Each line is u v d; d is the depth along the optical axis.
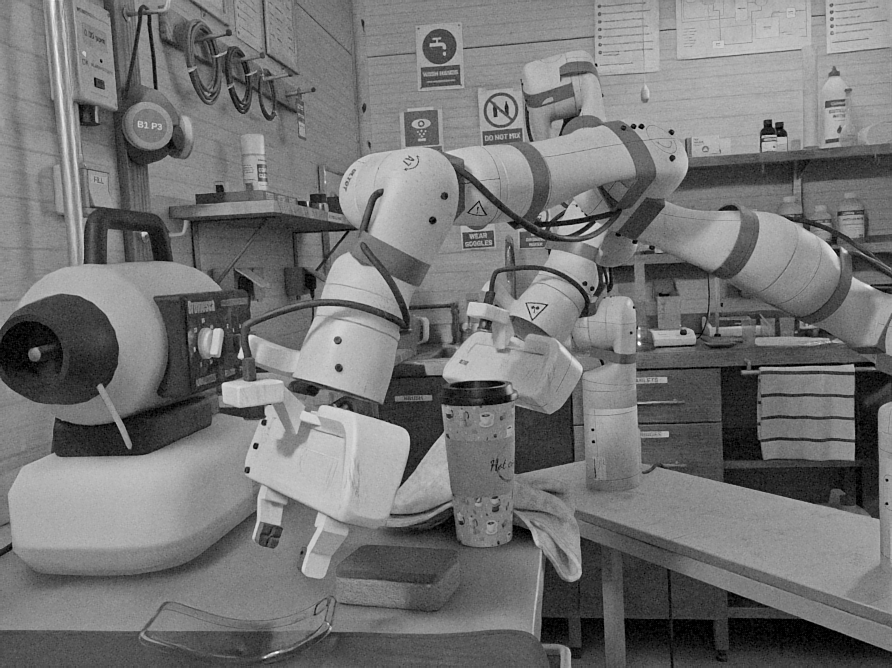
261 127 2.033
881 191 2.766
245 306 0.966
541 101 1.234
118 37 1.362
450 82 2.930
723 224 0.930
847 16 2.732
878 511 2.612
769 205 2.818
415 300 3.015
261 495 0.702
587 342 1.457
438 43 2.925
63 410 0.802
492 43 2.903
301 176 2.323
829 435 2.269
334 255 2.551
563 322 0.990
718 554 1.120
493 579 0.766
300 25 2.370
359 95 2.982
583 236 0.790
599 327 1.434
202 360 0.849
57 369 0.777
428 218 0.663
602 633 2.660
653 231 0.918
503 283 2.966
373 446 0.586
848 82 2.753
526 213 0.772
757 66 2.788
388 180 0.654
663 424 2.381
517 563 0.804
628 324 1.430
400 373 2.468
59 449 0.838
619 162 0.816
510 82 2.905
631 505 1.361
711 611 2.404
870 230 2.781
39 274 1.165
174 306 0.814
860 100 2.752
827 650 2.479
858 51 2.741
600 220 0.902
